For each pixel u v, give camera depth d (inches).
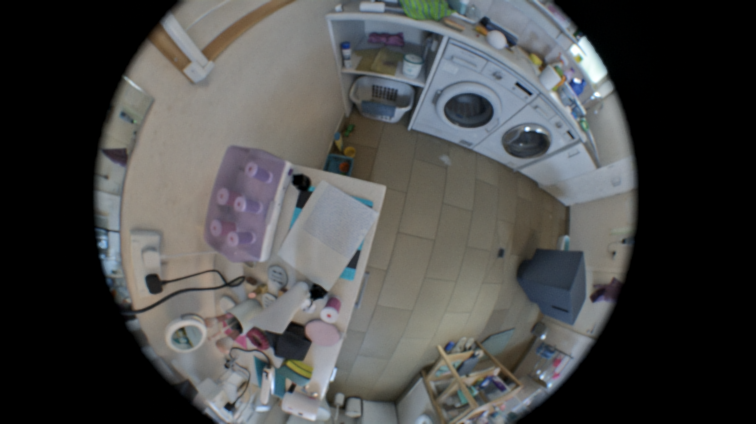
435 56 21.43
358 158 46.98
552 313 20.01
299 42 14.71
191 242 8.99
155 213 4.81
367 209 12.81
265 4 5.43
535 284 26.18
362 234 12.48
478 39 13.44
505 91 20.29
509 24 11.42
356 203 12.91
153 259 3.46
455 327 36.93
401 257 41.98
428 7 11.63
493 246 41.50
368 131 48.56
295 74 18.06
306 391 8.17
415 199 44.66
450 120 36.37
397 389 31.28
